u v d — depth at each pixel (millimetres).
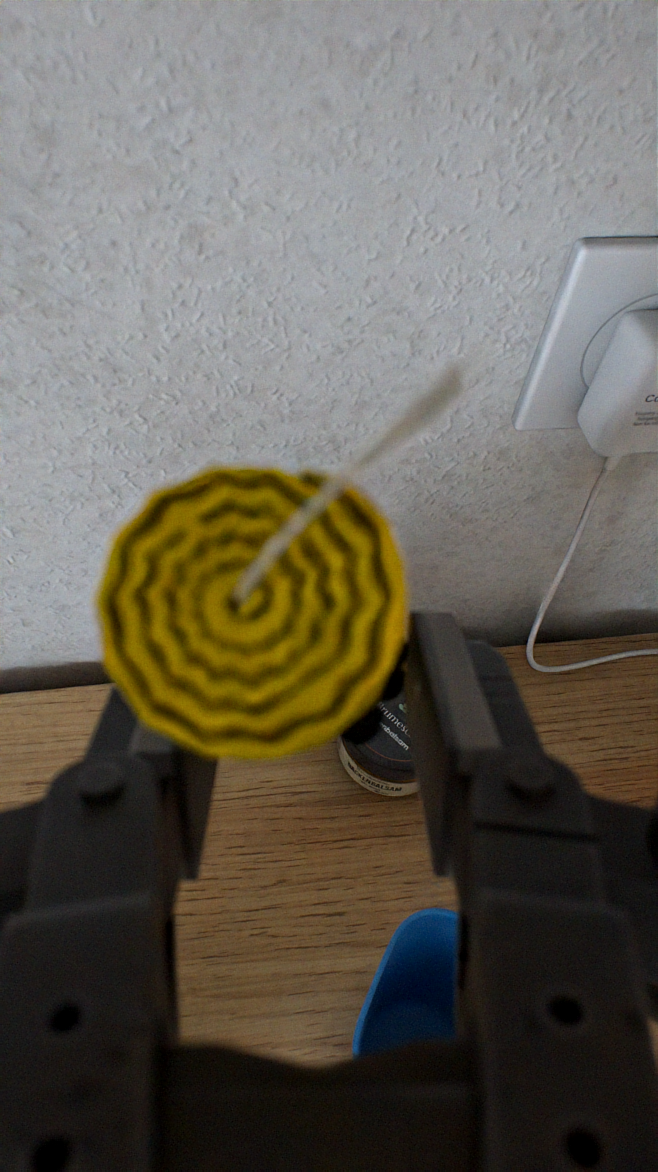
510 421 331
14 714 397
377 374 299
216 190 233
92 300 255
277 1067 58
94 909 63
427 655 109
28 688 443
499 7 206
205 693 57
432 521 378
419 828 378
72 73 203
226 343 277
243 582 54
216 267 253
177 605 61
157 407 295
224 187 232
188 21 197
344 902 353
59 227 234
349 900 354
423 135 229
